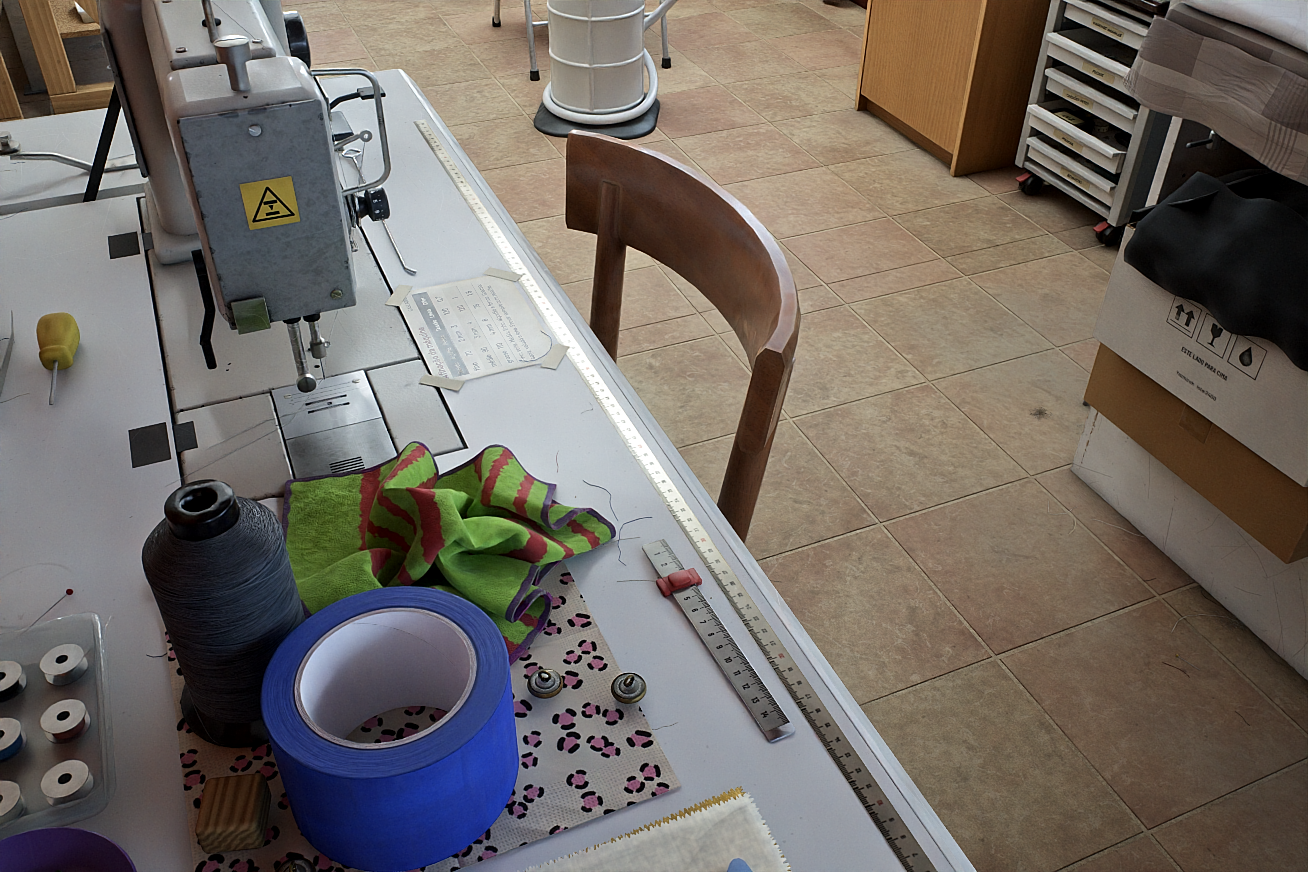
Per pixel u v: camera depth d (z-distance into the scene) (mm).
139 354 845
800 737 578
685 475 742
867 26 3063
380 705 580
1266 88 1136
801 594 1712
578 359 846
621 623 638
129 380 818
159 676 604
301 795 495
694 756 568
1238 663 1614
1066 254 2560
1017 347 2255
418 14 3834
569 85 3011
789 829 536
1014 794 1439
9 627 630
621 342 2253
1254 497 1504
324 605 606
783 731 579
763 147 3004
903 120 3016
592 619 638
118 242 980
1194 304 1481
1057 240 2612
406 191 1065
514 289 925
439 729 490
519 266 955
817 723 584
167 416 785
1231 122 1178
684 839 529
